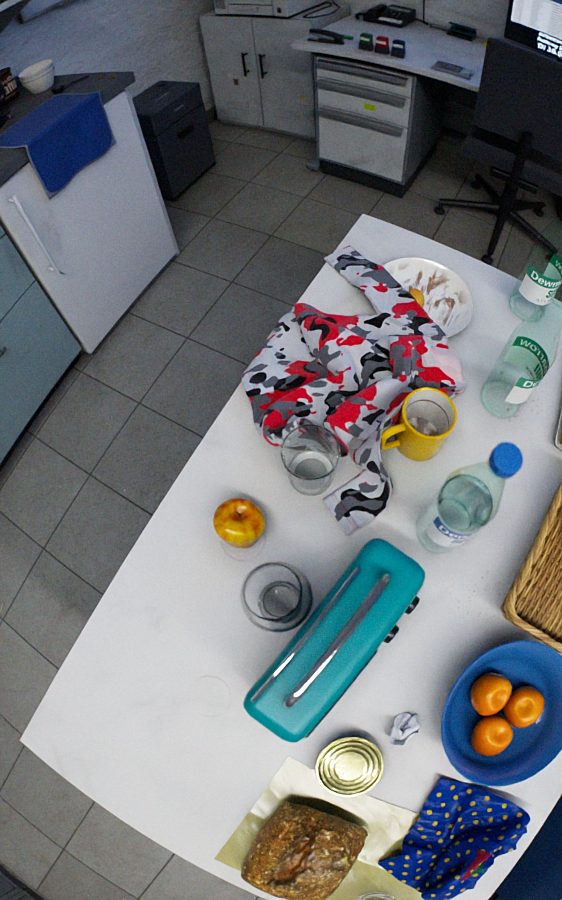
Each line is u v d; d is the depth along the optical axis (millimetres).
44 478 1596
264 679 508
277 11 1490
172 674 653
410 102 1470
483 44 1427
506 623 641
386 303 839
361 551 560
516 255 1830
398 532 708
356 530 714
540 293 749
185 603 691
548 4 985
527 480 719
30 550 1501
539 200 1976
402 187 1924
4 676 1340
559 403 764
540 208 1896
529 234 1879
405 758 582
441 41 1416
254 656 657
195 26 1742
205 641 669
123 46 1508
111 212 1426
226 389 1666
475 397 779
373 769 557
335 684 497
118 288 1672
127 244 1587
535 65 961
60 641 1382
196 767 597
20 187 1048
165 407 1659
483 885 472
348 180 2050
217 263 1892
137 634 677
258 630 670
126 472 1581
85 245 1406
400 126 1602
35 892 1004
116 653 668
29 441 1655
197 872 1071
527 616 634
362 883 501
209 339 1750
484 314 841
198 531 730
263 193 2048
